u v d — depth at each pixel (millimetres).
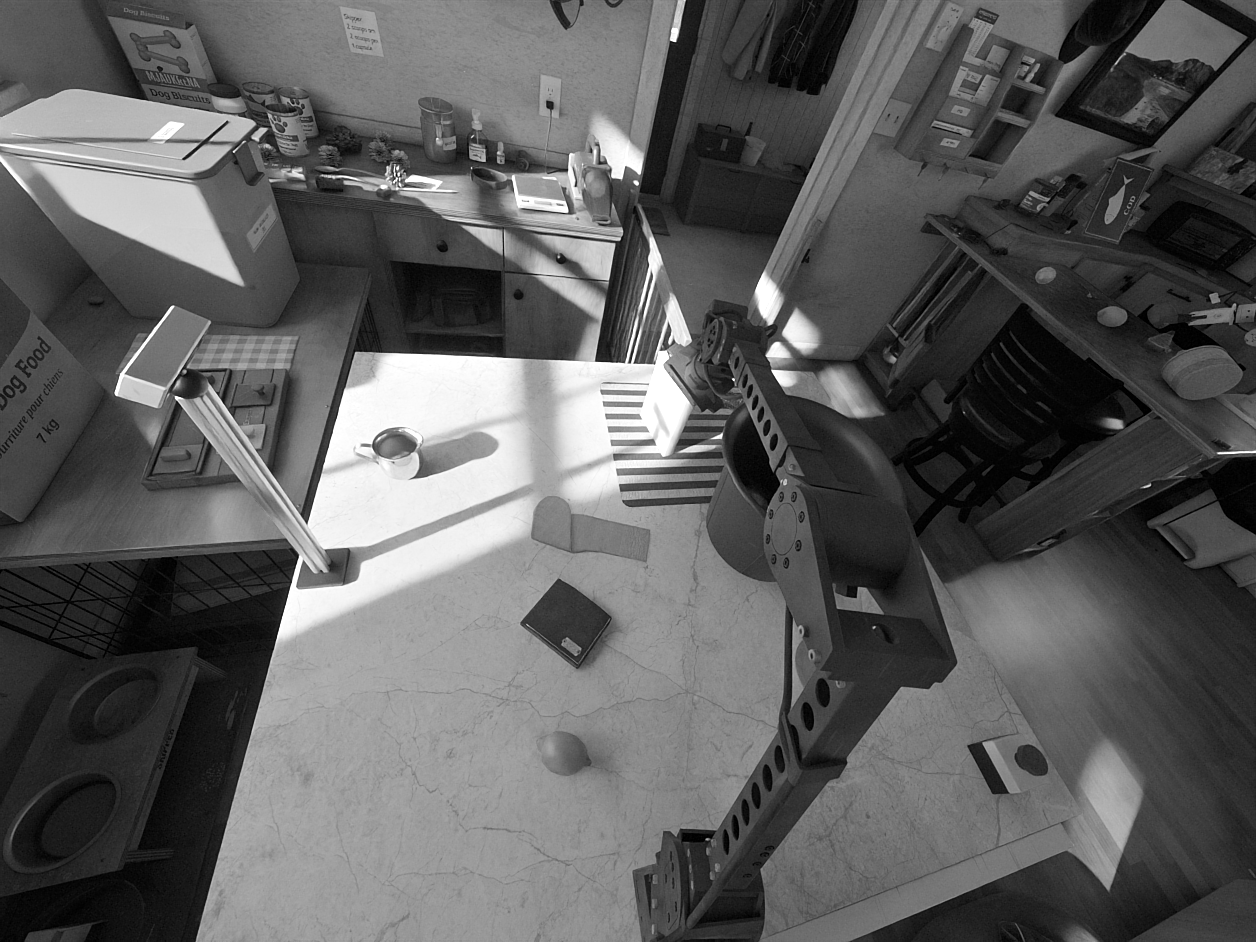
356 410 886
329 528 732
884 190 2049
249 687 1190
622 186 1790
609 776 610
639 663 710
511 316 1670
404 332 1651
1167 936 1175
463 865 525
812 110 3519
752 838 323
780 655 770
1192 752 1707
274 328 1143
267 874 486
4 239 934
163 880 956
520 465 893
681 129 3426
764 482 968
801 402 833
